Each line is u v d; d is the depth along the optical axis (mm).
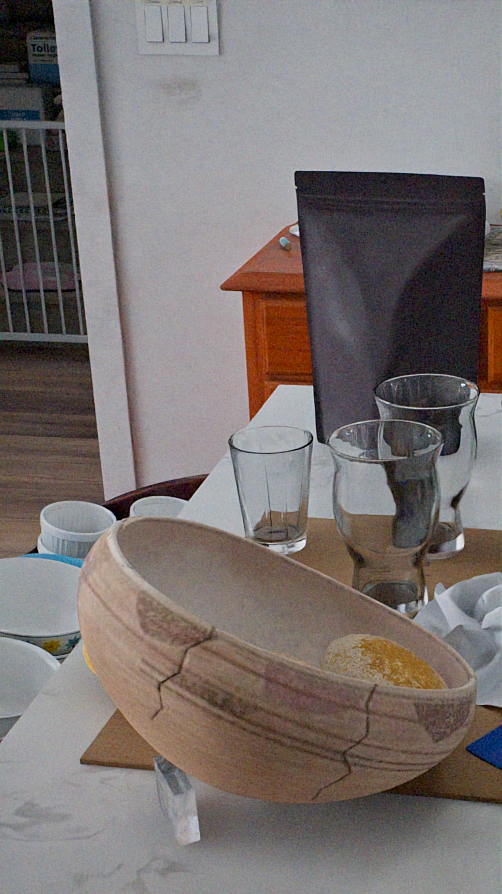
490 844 911
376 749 844
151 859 897
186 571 1016
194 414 3218
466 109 2886
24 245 5144
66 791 964
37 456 4071
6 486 3871
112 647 845
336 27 2856
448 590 1134
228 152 2980
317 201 1451
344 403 1506
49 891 869
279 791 865
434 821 933
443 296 1447
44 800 955
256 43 2887
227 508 1394
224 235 3050
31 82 5485
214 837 918
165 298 3121
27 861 896
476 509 1392
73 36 2914
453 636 1076
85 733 1029
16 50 5646
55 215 5128
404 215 1437
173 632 823
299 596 1039
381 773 864
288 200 3003
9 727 1353
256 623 1035
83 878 881
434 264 1434
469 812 942
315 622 1040
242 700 814
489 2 2801
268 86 2917
